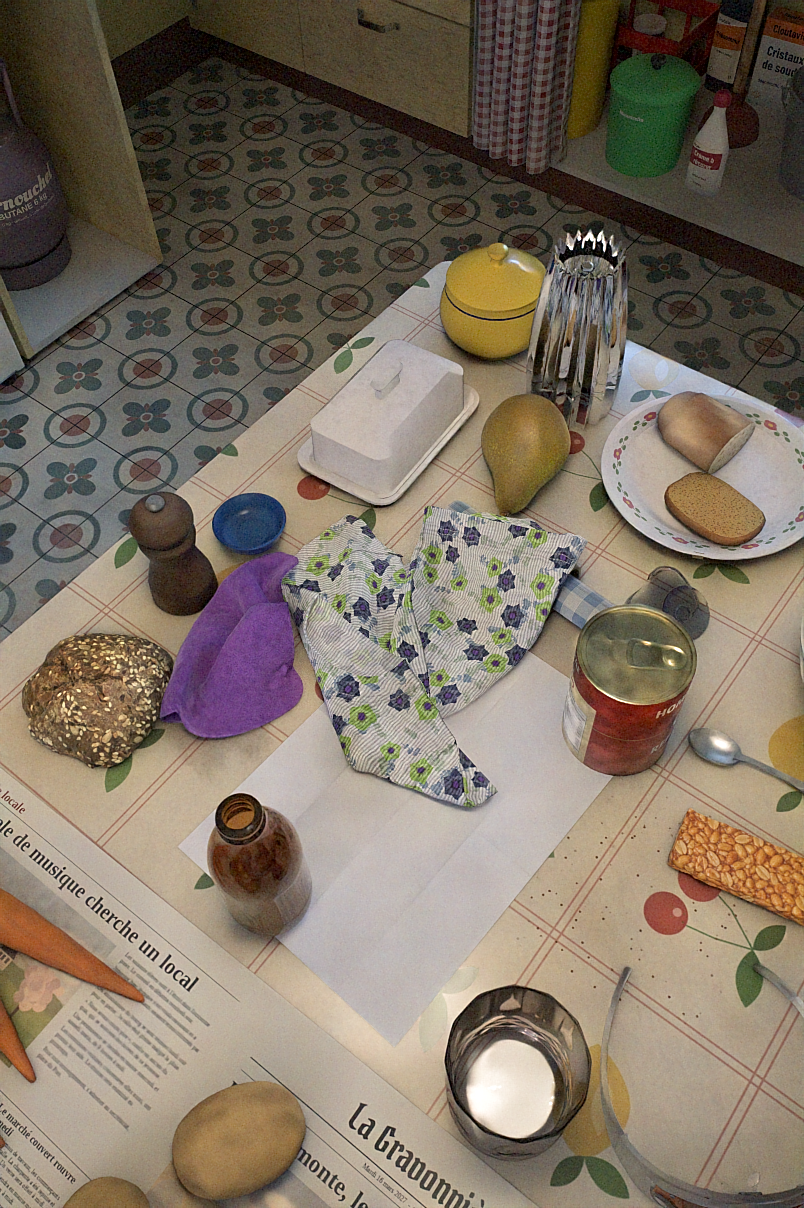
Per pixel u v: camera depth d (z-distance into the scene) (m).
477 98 2.243
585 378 0.920
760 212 2.173
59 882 0.737
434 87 2.351
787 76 2.318
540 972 0.692
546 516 0.915
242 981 0.693
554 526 0.908
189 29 2.726
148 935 0.713
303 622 0.827
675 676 0.693
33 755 0.796
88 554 1.859
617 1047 0.664
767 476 0.923
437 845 0.744
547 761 0.779
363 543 0.881
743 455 0.938
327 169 2.514
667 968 0.691
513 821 0.752
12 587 1.822
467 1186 0.621
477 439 0.970
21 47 2.040
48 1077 0.663
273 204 2.440
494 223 2.373
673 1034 0.667
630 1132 0.636
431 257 2.310
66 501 1.933
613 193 2.314
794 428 0.936
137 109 2.691
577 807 0.757
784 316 2.162
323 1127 0.642
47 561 1.853
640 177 2.253
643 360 1.024
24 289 2.210
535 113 2.165
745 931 0.703
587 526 0.907
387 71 2.406
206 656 0.816
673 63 2.151
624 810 0.755
